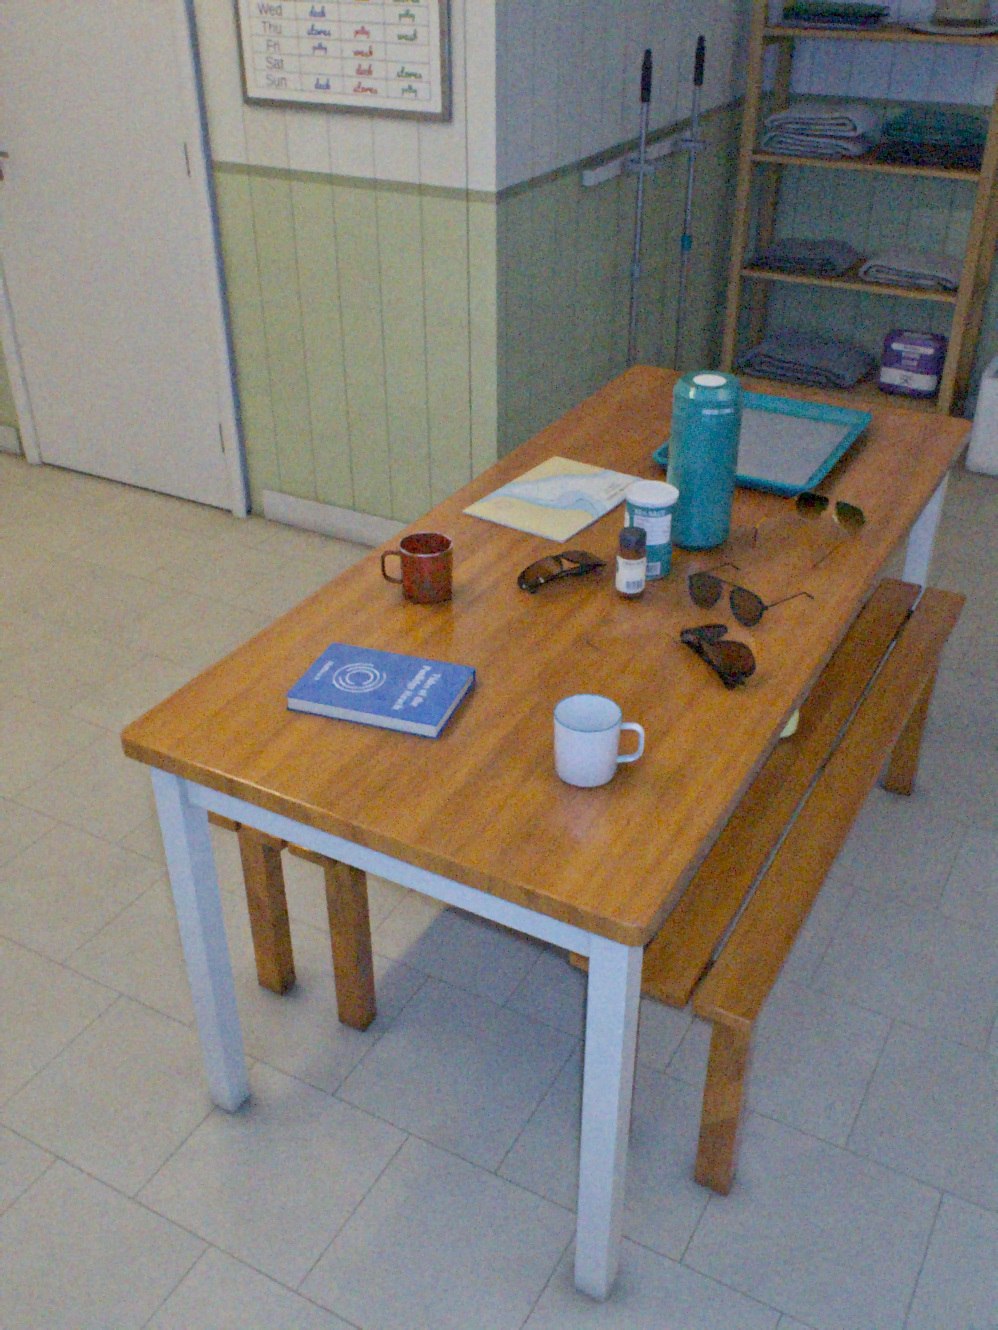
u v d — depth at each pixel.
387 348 3.449
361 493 3.736
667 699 1.745
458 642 1.878
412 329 3.380
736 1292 1.797
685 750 1.643
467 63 2.962
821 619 1.928
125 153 3.551
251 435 3.845
